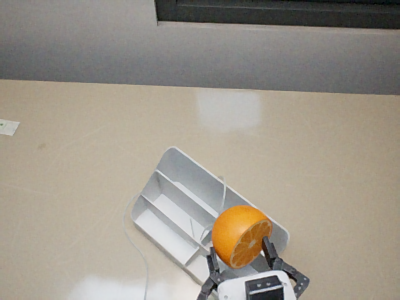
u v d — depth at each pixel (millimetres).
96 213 815
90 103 982
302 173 867
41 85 1016
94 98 991
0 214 815
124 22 973
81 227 798
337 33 964
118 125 943
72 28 1001
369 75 1096
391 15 928
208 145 910
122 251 770
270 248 524
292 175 865
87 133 930
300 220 805
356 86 1143
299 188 847
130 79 1175
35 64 1138
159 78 1163
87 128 938
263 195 837
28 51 1090
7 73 1184
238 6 935
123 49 1060
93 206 824
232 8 937
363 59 1041
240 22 975
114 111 967
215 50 1043
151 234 787
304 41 995
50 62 1126
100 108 973
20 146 910
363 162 883
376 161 884
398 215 811
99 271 748
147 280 735
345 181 856
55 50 1080
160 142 915
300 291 484
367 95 994
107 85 1015
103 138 922
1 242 781
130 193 841
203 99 988
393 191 842
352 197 834
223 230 514
